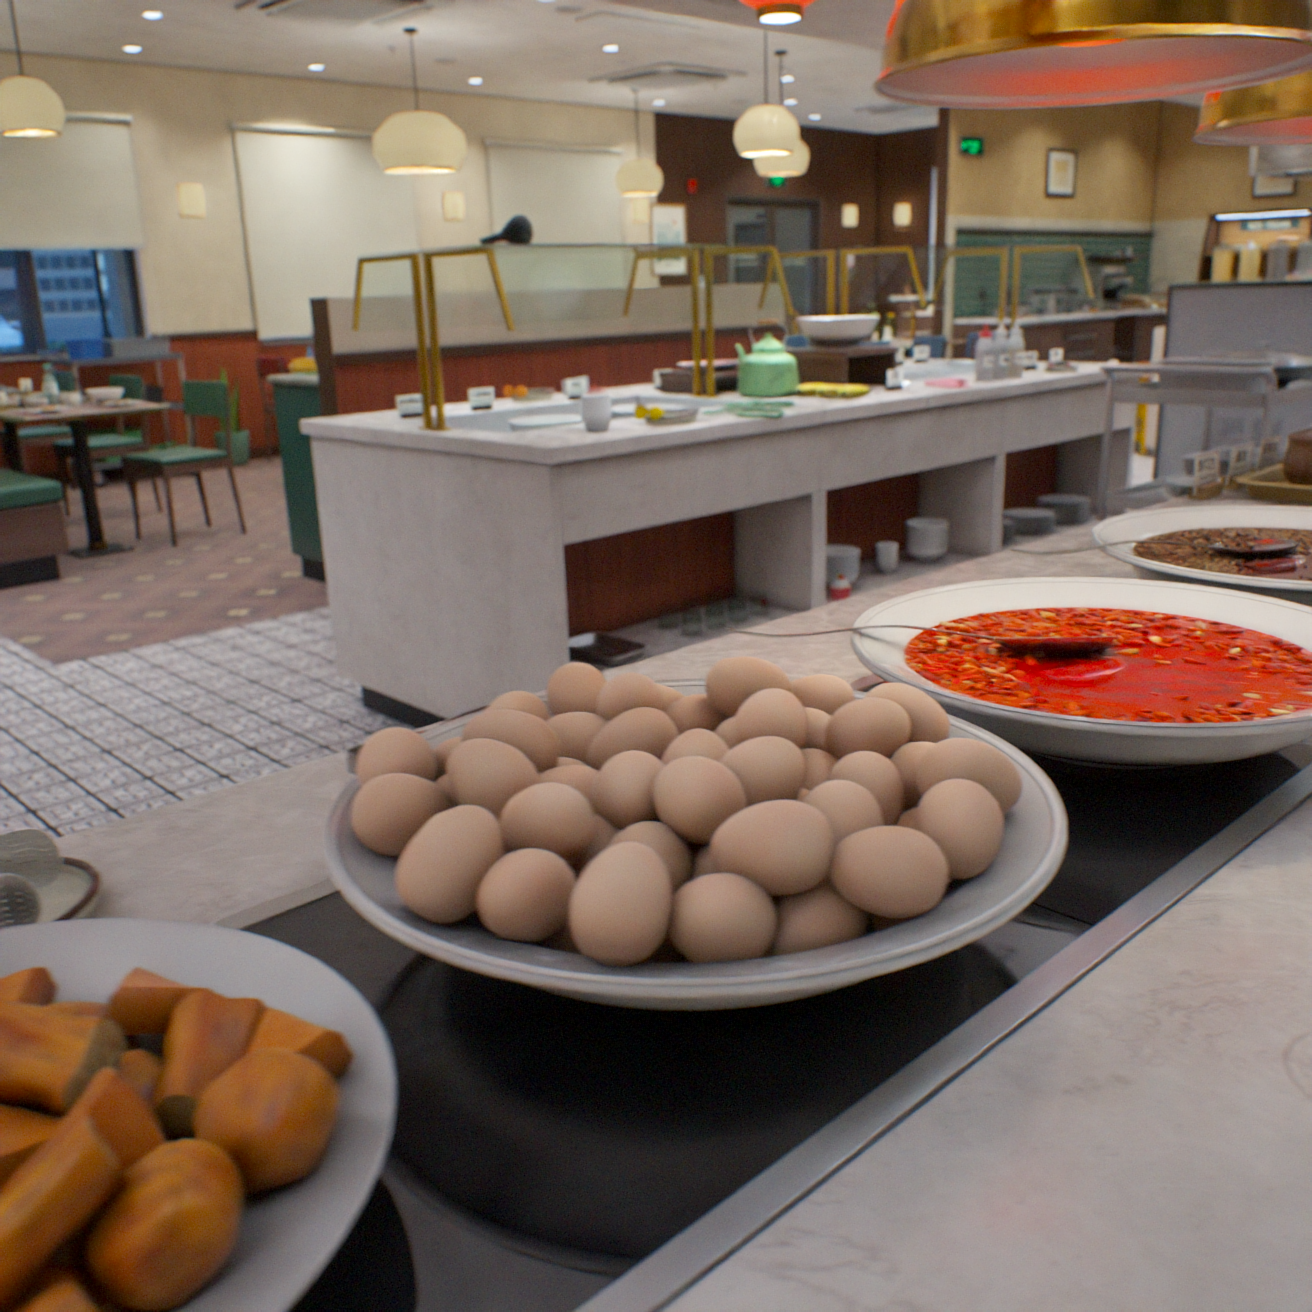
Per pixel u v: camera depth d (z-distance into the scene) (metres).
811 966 0.512
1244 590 1.160
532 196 11.442
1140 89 0.986
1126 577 1.453
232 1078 0.446
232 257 9.634
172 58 8.798
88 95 8.702
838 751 0.709
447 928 0.560
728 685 0.758
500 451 2.978
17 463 7.178
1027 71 1.004
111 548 6.515
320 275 10.138
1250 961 0.638
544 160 11.461
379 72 9.654
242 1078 0.443
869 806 0.612
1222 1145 0.504
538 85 10.525
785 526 3.672
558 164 11.578
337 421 3.592
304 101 9.798
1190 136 12.145
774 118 7.798
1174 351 6.072
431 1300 0.439
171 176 9.200
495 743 0.650
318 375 5.122
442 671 3.422
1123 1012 0.598
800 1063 0.567
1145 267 12.672
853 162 14.506
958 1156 0.503
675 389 4.145
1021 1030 0.586
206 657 4.495
